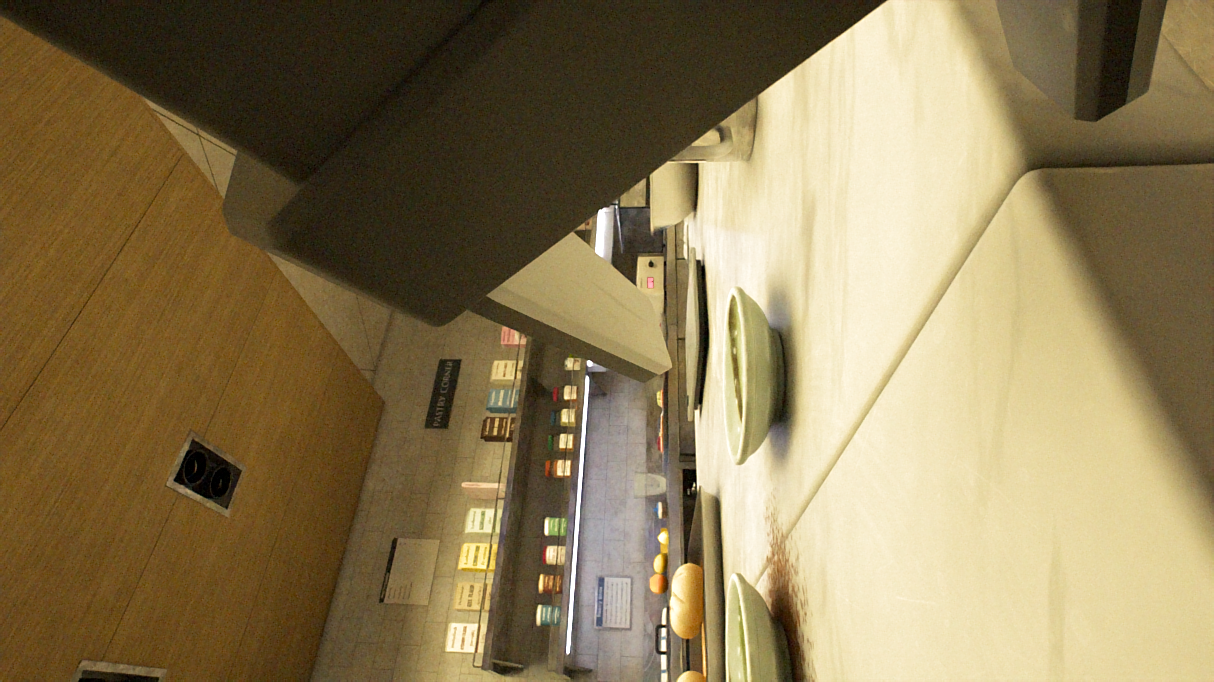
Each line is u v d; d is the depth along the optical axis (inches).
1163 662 3.11
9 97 57.43
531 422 129.77
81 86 64.26
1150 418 3.22
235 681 87.65
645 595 109.75
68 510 62.87
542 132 2.34
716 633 22.31
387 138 2.24
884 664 6.79
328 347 112.86
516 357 140.81
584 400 121.23
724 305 23.40
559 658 95.98
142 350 71.62
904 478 6.26
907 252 6.21
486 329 145.75
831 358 8.95
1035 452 4.09
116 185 68.20
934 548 5.58
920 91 5.89
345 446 119.03
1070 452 3.75
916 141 5.99
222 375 84.92
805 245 10.54
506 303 3.77
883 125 6.87
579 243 4.97
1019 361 4.27
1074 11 3.20
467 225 2.63
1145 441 3.21
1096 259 3.75
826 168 9.21
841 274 8.46
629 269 152.89
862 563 7.53
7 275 57.07
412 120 2.19
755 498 15.83
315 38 2.00
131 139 70.14
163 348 74.67
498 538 118.08
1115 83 3.61
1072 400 3.73
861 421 7.85
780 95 12.66
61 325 62.01
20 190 58.22
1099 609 3.52
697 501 26.97
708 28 2.15
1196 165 4.15
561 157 2.45
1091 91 3.66
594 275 4.87
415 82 2.15
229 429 86.32
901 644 6.32
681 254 118.64
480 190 2.50
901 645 6.32
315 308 116.29
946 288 5.53
